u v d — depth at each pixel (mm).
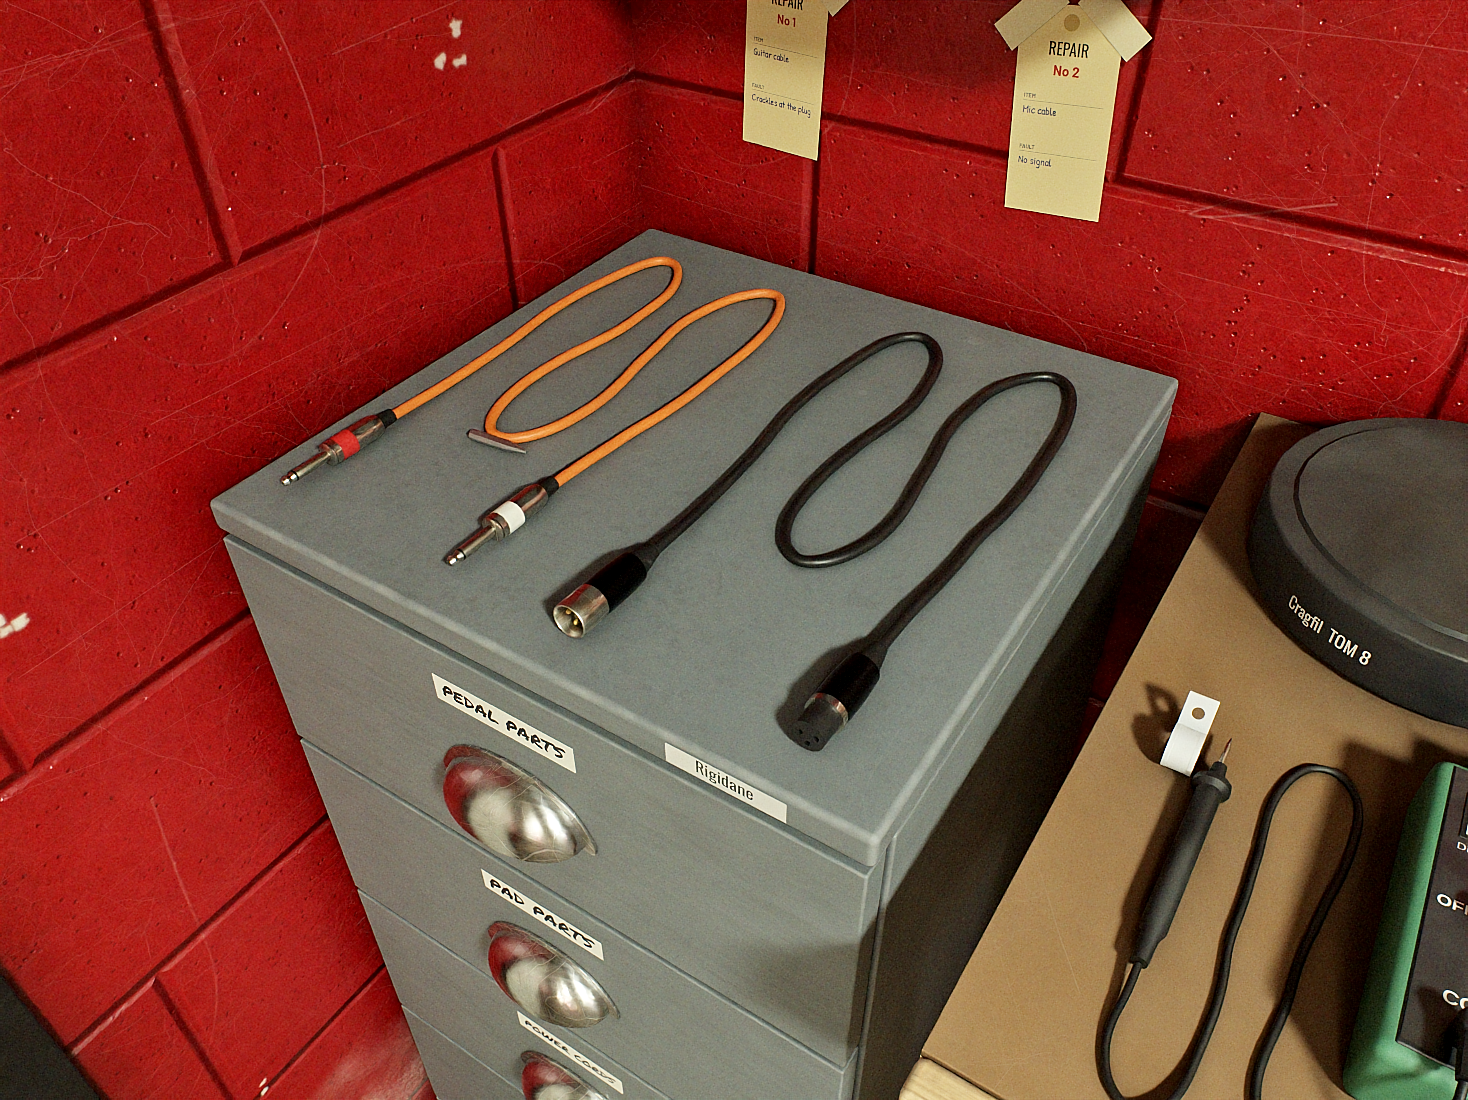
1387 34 564
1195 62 618
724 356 717
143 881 698
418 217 697
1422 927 393
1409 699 509
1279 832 467
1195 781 475
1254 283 665
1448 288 611
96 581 598
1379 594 512
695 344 728
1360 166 602
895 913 522
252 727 731
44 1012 669
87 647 607
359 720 657
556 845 569
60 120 502
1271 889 447
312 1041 908
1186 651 546
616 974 655
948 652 518
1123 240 694
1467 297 609
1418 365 641
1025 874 452
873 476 620
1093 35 638
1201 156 643
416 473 624
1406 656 499
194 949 757
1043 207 709
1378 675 513
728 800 487
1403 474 580
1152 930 422
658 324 748
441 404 676
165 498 616
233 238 595
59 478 560
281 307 636
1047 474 621
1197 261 677
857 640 524
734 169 822
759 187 819
